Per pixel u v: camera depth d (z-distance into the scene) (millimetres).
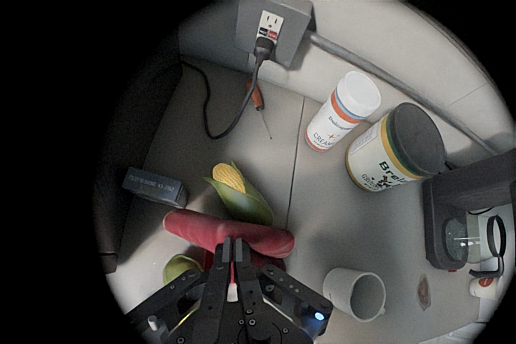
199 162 337
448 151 630
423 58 334
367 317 308
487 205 500
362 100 297
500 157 369
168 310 98
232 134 373
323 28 309
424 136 357
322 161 446
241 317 101
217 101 374
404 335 437
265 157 391
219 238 187
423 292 491
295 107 448
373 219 470
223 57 380
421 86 400
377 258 450
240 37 287
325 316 114
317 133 392
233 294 314
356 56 338
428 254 507
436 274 527
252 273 134
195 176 329
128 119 208
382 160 366
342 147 479
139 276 262
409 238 508
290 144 421
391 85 412
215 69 386
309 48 351
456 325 528
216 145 356
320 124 371
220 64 403
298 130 439
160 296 99
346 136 493
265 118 410
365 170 414
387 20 277
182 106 343
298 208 396
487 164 398
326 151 457
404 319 446
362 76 312
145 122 256
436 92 407
